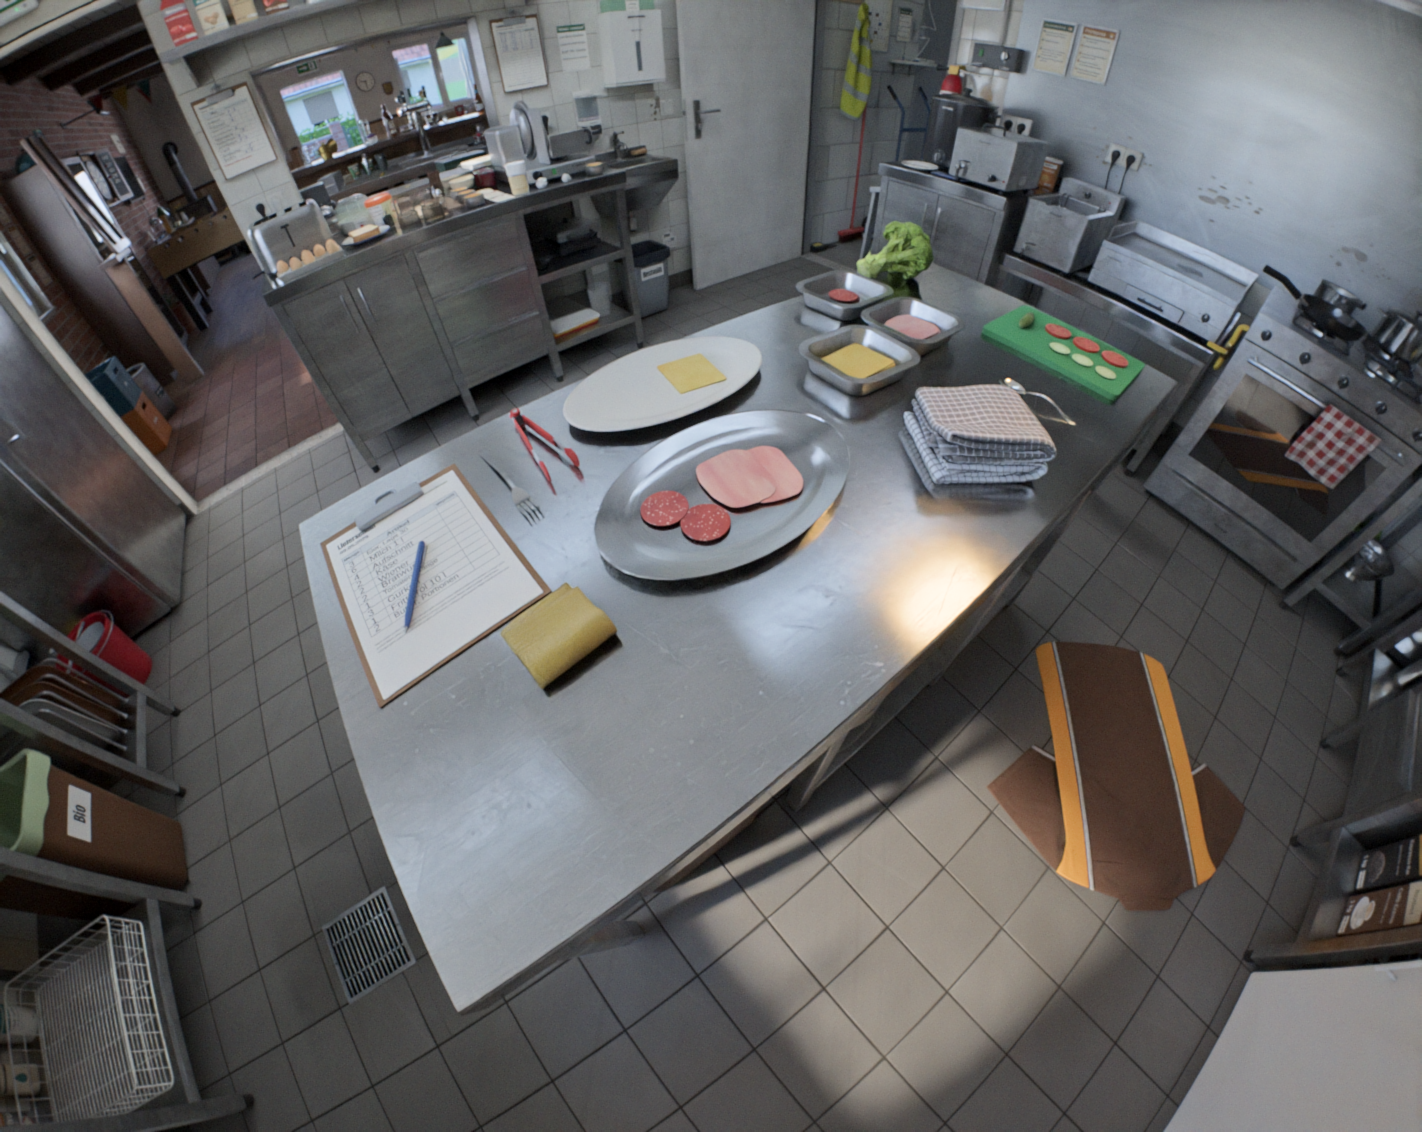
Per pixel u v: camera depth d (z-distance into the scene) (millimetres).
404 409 1993
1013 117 1821
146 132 3992
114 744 1053
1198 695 1324
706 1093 848
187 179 4632
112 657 1298
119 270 2203
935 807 1206
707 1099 841
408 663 507
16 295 1021
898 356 811
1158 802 1140
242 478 2152
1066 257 1649
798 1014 942
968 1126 766
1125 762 1219
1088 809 1156
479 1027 918
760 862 1150
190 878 1055
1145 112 1403
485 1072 860
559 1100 834
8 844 714
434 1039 895
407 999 942
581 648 493
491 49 1604
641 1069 879
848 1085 845
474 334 1989
